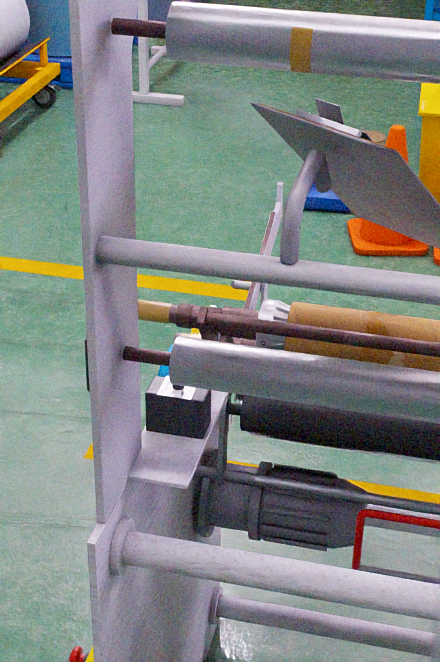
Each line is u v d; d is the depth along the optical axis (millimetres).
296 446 3088
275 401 1880
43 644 2441
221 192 4608
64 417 3190
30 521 2795
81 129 1216
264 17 1182
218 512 2071
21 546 2715
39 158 4898
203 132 5214
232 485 2068
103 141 1280
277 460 3031
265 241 2409
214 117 5395
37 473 2964
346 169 1470
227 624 2502
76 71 1184
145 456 1618
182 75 5957
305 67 1189
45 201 4499
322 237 4251
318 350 1780
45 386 3327
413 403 1359
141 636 1795
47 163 4849
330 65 1179
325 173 1405
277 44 1178
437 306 3796
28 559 2675
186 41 1199
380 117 5435
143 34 1231
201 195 4577
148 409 1650
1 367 3415
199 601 2252
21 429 3136
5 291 3836
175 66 6093
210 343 1424
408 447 1830
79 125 1214
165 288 3874
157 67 6072
